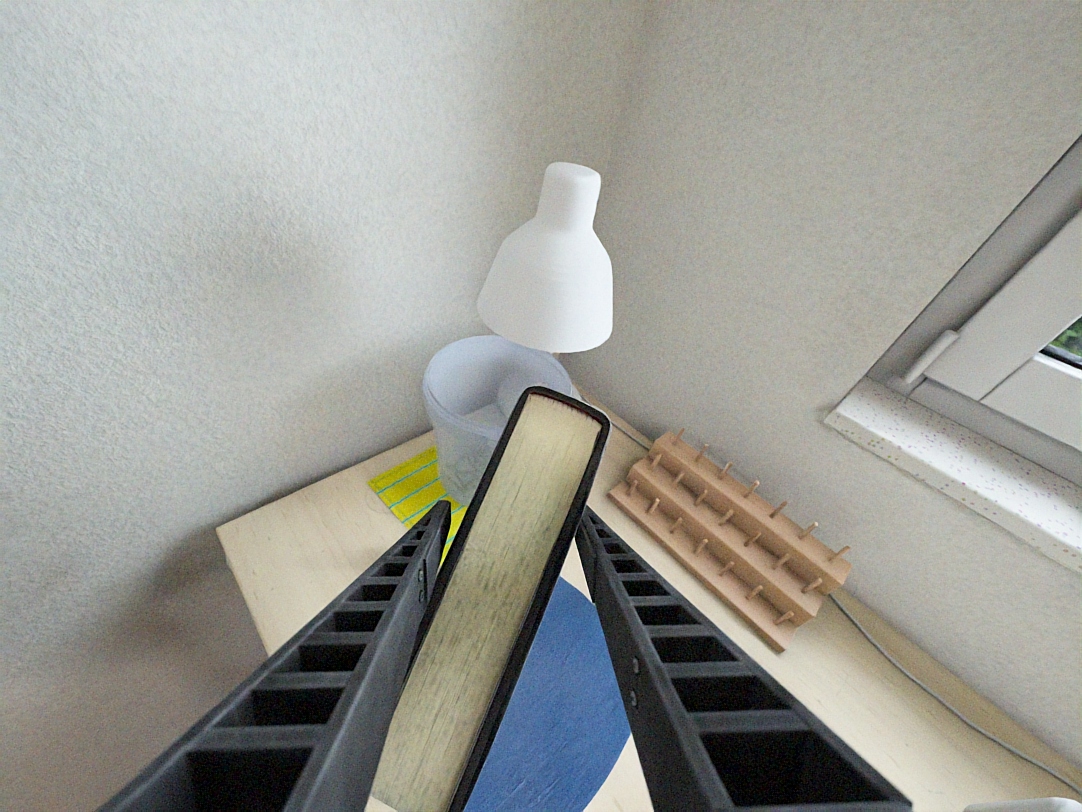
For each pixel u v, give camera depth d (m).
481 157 0.515
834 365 0.541
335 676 0.073
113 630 0.565
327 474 0.663
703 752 0.059
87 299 0.349
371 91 0.397
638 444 0.769
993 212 0.396
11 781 0.602
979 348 0.498
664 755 0.067
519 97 0.501
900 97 0.412
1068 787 0.469
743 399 0.649
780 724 0.064
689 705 0.075
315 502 0.575
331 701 0.072
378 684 0.079
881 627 0.577
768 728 0.064
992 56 0.364
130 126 0.308
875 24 0.406
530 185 0.592
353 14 0.355
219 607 0.677
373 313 0.543
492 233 0.597
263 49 0.331
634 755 0.426
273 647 0.443
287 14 0.329
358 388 0.601
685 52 0.532
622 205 0.677
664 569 0.588
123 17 0.278
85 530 0.461
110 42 0.280
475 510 0.142
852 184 0.462
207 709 0.828
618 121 0.630
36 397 0.365
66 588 0.486
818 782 0.063
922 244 0.439
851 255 0.486
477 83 0.458
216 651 0.739
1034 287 0.450
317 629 0.087
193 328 0.414
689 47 0.527
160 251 0.362
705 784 0.055
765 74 0.482
